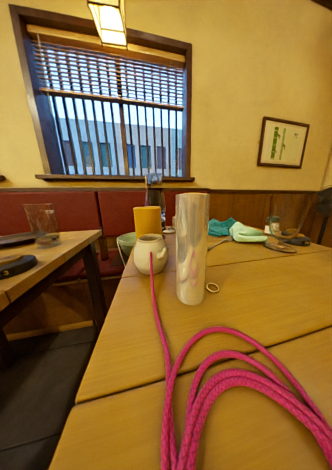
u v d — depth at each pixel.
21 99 0.738
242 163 1.142
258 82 1.001
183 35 0.826
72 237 0.461
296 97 1.098
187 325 0.130
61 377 0.538
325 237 1.413
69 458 0.061
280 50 0.975
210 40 0.864
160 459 0.061
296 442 0.064
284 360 0.099
